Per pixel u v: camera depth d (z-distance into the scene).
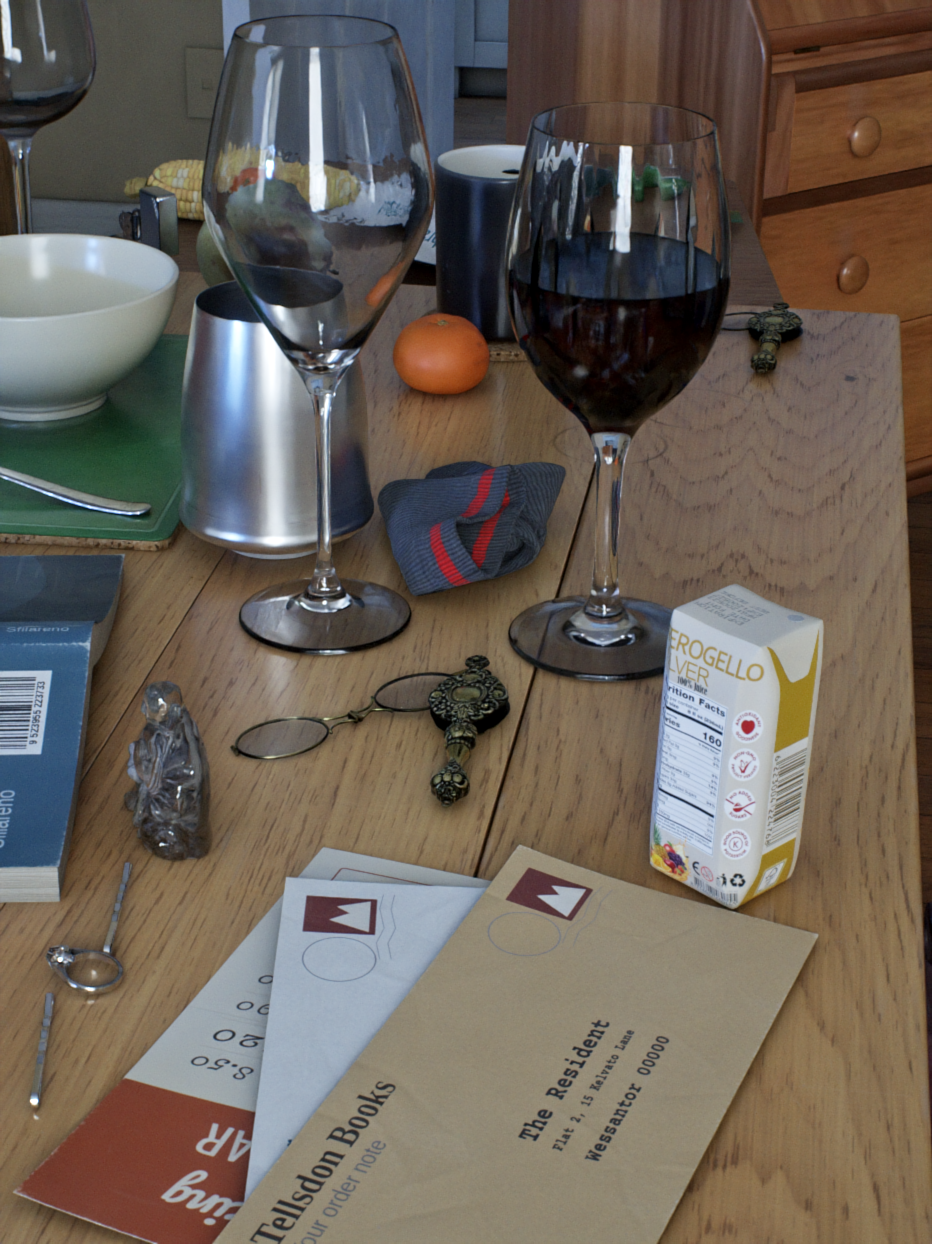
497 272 1.287
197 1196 0.648
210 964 0.755
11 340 1.130
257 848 0.821
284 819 0.839
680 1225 0.641
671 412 1.228
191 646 0.967
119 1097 0.687
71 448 1.155
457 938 0.754
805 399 1.248
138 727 0.902
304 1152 0.655
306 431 1.007
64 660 0.879
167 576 1.031
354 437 1.028
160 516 1.077
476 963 0.743
